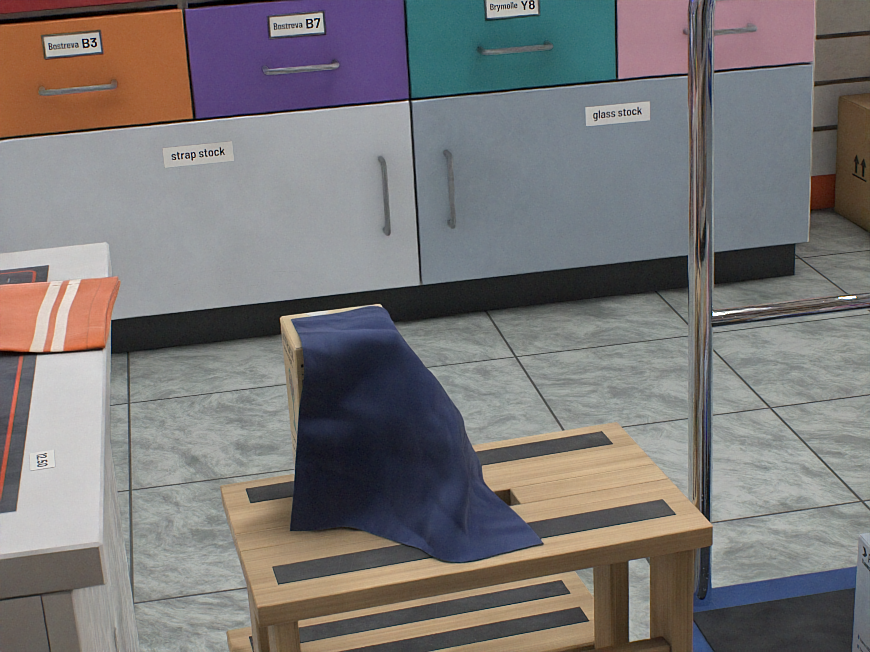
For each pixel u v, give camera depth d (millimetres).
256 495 1308
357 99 2712
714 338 2764
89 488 930
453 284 2926
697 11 1415
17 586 865
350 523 1244
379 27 2675
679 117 2832
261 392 2645
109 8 2601
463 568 1177
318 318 1240
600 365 2676
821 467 2271
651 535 1209
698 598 1619
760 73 2831
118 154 2668
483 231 2838
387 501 1235
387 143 2748
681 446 2362
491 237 2845
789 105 2863
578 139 2811
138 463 2408
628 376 2625
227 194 2727
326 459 1222
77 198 2681
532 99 2769
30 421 1028
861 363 2623
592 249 2889
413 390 1204
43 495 925
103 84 2623
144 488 2326
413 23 2684
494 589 1573
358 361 1197
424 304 2929
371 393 1209
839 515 2132
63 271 1322
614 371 2648
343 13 2656
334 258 2803
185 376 2730
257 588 1165
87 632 937
